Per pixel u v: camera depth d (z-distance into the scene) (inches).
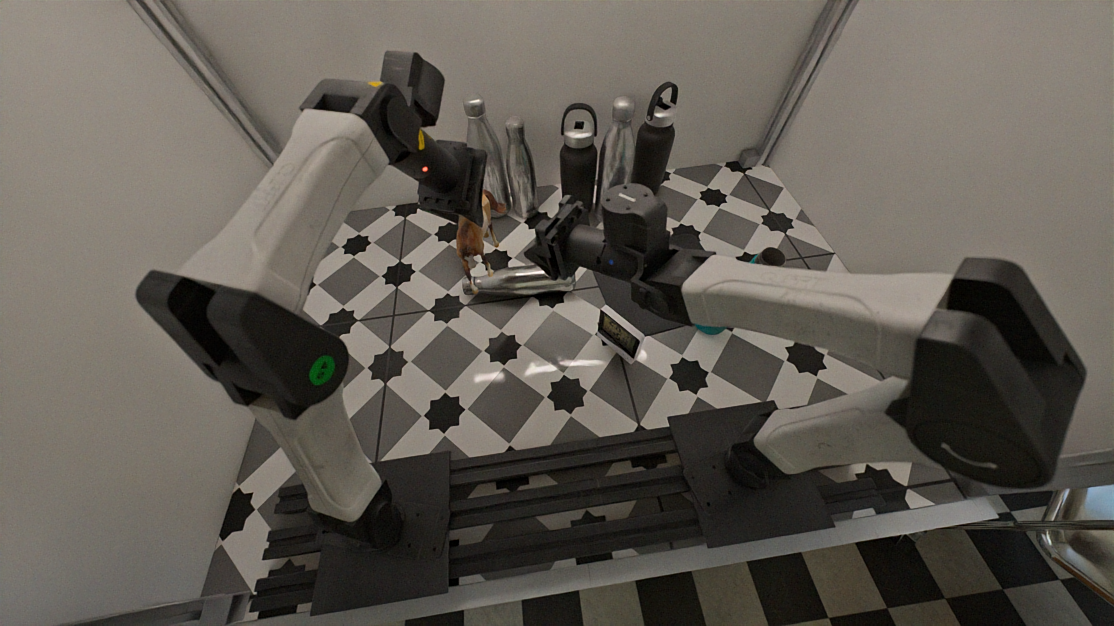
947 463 9.68
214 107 27.73
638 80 32.12
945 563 47.67
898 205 27.13
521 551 20.98
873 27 27.09
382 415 27.08
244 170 29.84
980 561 47.61
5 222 15.75
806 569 48.02
